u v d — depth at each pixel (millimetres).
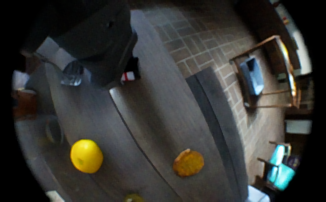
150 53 262
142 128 242
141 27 263
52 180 150
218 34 1303
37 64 705
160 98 257
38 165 141
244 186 691
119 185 212
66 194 156
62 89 202
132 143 234
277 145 1231
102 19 58
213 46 1244
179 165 242
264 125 1424
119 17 70
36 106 168
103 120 224
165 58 269
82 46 68
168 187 239
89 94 221
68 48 64
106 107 229
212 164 274
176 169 240
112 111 231
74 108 208
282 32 916
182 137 260
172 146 253
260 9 1060
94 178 198
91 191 187
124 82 243
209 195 264
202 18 1274
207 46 1220
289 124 1628
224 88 1214
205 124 277
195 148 266
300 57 890
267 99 1503
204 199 259
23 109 114
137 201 182
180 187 246
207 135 276
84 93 218
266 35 1315
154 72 260
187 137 263
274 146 1572
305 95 1517
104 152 216
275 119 1592
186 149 260
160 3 1150
